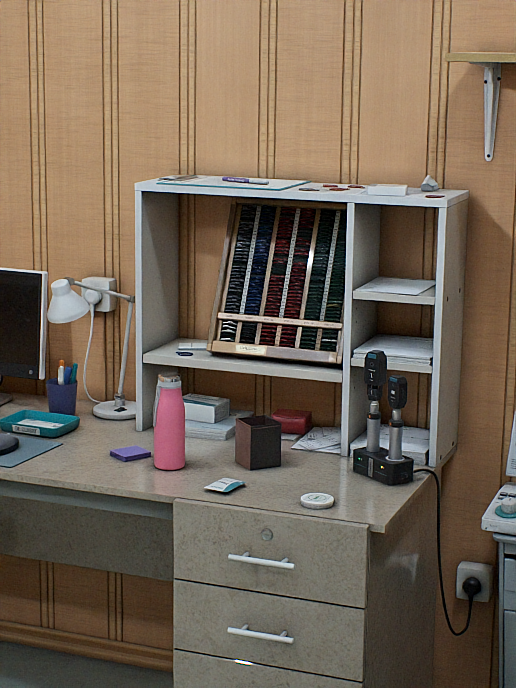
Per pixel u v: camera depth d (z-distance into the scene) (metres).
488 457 3.468
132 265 3.719
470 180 3.351
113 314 3.771
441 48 3.318
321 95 3.442
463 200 3.303
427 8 3.308
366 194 3.225
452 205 3.202
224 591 3.029
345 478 3.188
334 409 3.594
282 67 3.464
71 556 3.858
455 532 3.538
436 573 3.526
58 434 3.474
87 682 3.835
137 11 3.573
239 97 3.519
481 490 3.491
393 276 3.466
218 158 3.572
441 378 3.251
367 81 3.394
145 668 3.925
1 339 3.728
